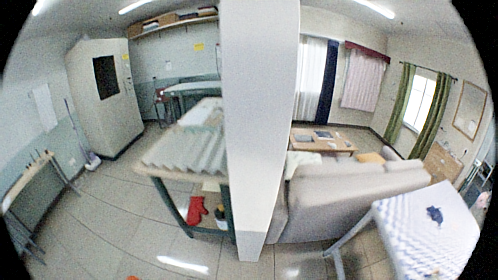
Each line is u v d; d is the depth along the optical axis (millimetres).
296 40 211
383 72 2147
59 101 1020
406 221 366
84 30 1020
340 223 745
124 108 2034
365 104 2523
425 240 232
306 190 637
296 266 861
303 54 2271
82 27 895
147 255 866
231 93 277
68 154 1296
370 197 600
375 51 1773
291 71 244
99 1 610
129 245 896
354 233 625
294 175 769
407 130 1696
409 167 638
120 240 908
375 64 1985
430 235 232
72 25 652
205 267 870
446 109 737
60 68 868
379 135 2562
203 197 1218
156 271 763
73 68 1002
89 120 1486
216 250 1007
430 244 197
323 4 1510
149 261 823
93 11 720
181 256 925
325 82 2307
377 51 1931
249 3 179
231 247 1037
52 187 894
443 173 713
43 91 614
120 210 1200
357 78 2236
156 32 2082
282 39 213
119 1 862
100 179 1545
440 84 705
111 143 1792
